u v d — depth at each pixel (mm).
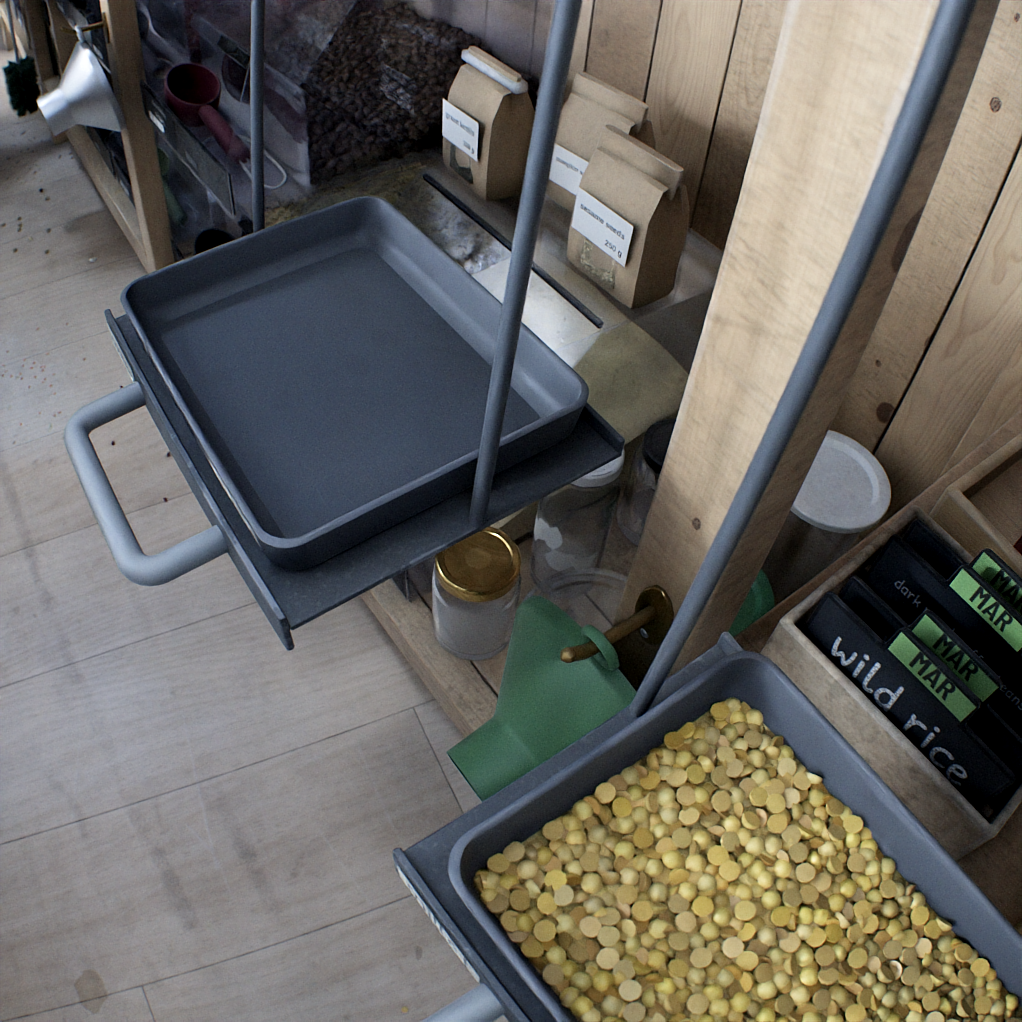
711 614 363
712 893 227
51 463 1078
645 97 860
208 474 315
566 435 330
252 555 295
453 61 880
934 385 728
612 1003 206
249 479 311
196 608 968
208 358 348
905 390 762
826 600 342
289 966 735
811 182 215
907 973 212
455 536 307
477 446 329
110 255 1366
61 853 770
